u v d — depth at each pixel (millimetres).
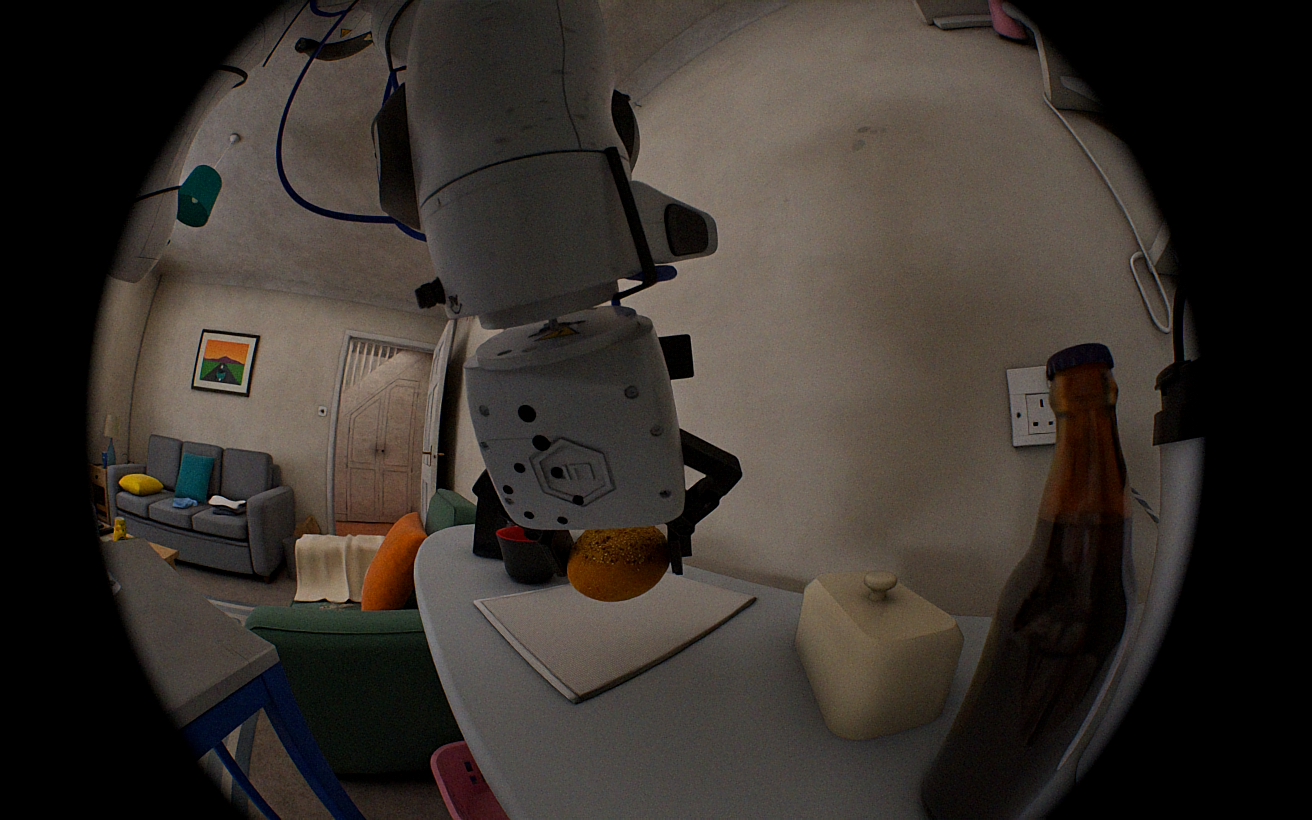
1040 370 188
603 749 120
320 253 1544
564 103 73
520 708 145
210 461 1037
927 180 277
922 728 91
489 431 144
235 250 985
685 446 168
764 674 190
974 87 148
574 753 115
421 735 502
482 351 130
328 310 2087
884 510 335
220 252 877
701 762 111
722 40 578
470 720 124
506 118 68
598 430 139
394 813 287
